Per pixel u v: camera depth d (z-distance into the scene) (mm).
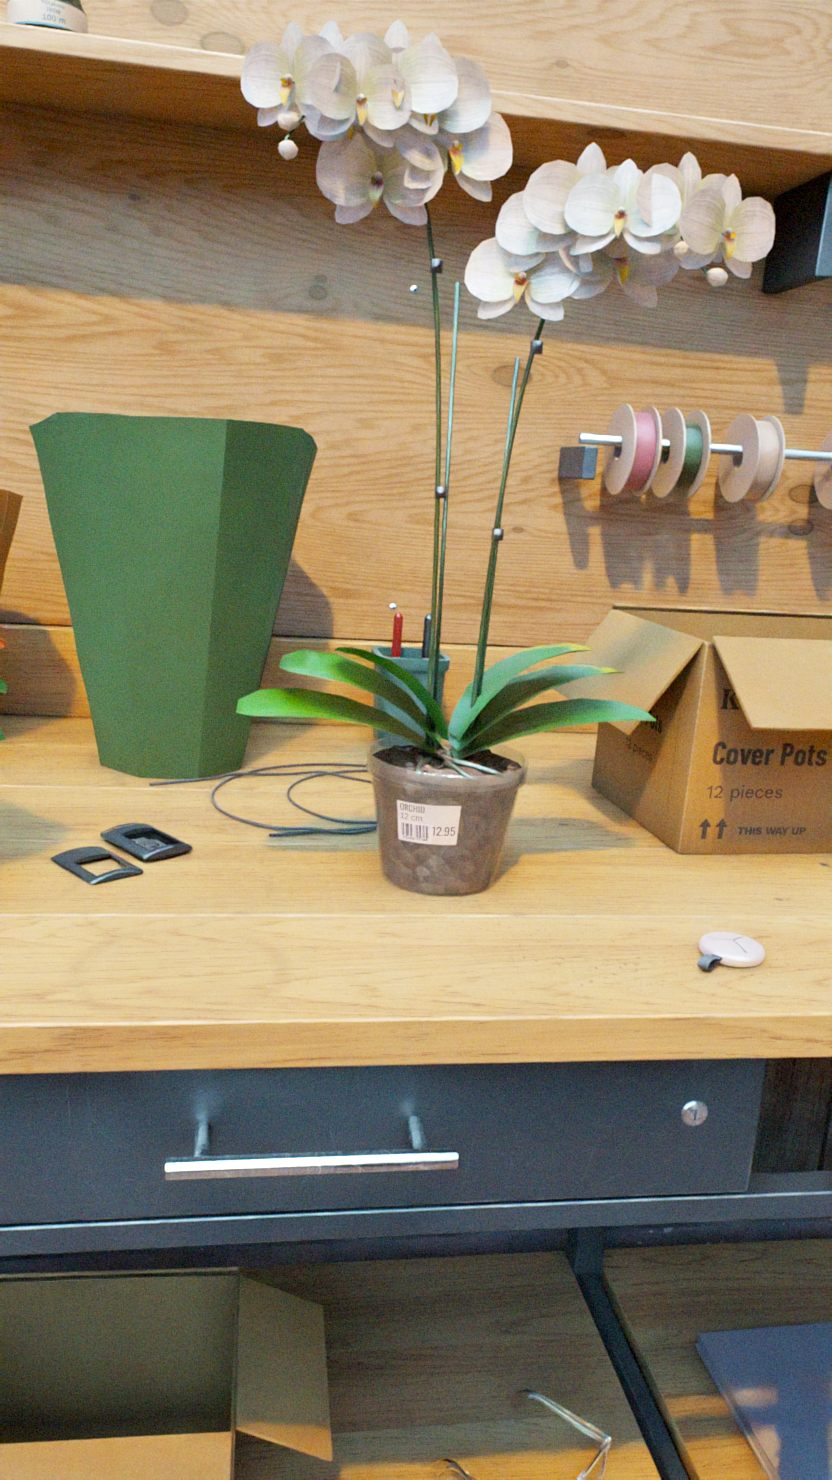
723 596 1346
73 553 981
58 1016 590
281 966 666
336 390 1214
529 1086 690
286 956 680
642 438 1164
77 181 1124
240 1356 1057
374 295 1195
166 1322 1166
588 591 1317
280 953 684
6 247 1128
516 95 1019
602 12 1162
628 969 697
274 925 724
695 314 1255
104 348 1166
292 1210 693
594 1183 716
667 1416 1259
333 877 815
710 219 649
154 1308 1160
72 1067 590
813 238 1150
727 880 869
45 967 644
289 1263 1508
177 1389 1189
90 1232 669
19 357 1156
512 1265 1465
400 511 1258
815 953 743
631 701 914
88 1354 1164
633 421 1159
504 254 704
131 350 1171
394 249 1187
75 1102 644
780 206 1221
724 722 898
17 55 963
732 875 881
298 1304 1164
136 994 619
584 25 1162
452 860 782
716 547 1328
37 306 1146
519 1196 710
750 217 657
